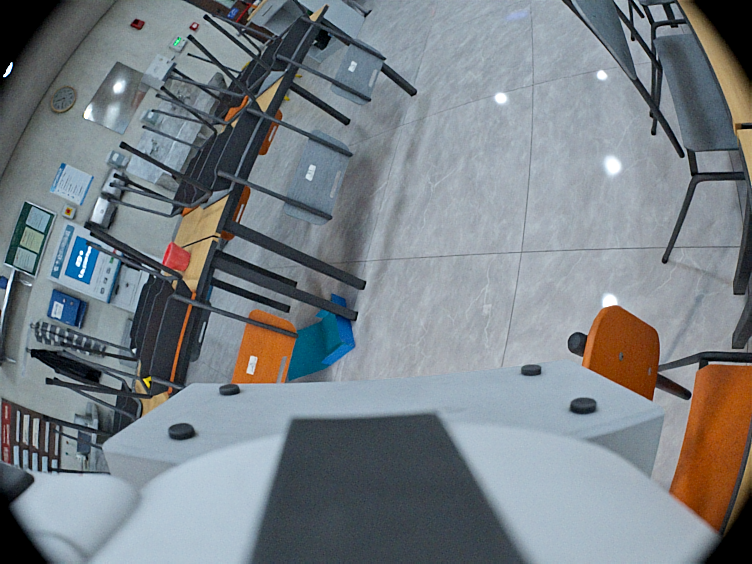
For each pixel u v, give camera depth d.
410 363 1.465
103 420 2.898
